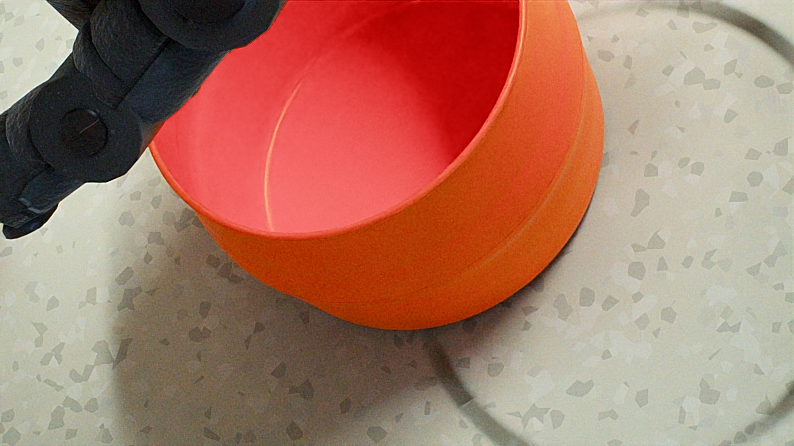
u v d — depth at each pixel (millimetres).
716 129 485
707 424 459
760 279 467
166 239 530
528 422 475
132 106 321
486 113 507
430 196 436
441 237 447
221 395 507
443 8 523
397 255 448
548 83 450
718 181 480
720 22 495
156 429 511
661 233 480
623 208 486
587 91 472
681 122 489
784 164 475
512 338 484
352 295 461
